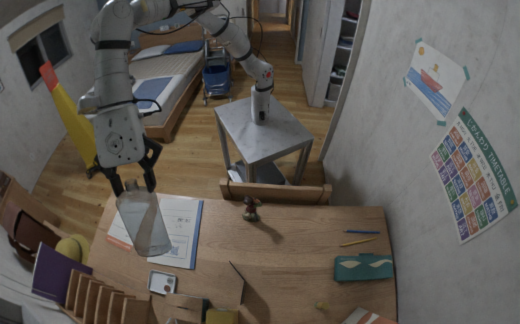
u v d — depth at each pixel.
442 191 0.389
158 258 0.562
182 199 0.712
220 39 0.556
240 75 2.777
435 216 0.405
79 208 1.380
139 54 2.472
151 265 0.548
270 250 0.600
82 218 1.320
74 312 0.282
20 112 1.097
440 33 0.309
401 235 0.563
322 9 1.436
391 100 0.675
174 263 0.557
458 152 0.327
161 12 0.295
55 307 0.257
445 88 0.355
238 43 0.584
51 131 1.792
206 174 1.660
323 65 1.824
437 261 0.350
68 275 0.364
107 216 0.645
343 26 1.664
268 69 0.749
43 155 1.666
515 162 0.130
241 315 0.469
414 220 0.505
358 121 1.023
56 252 0.344
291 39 4.109
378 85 0.772
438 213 0.394
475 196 0.256
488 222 0.198
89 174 1.556
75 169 1.678
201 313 0.407
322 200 0.701
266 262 0.576
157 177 1.634
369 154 0.889
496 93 0.168
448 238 0.331
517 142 0.122
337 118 1.349
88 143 1.416
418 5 0.355
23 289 0.174
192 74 2.285
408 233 0.525
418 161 0.515
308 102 2.301
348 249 0.591
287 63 3.094
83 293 0.350
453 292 0.244
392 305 0.443
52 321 0.172
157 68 2.191
